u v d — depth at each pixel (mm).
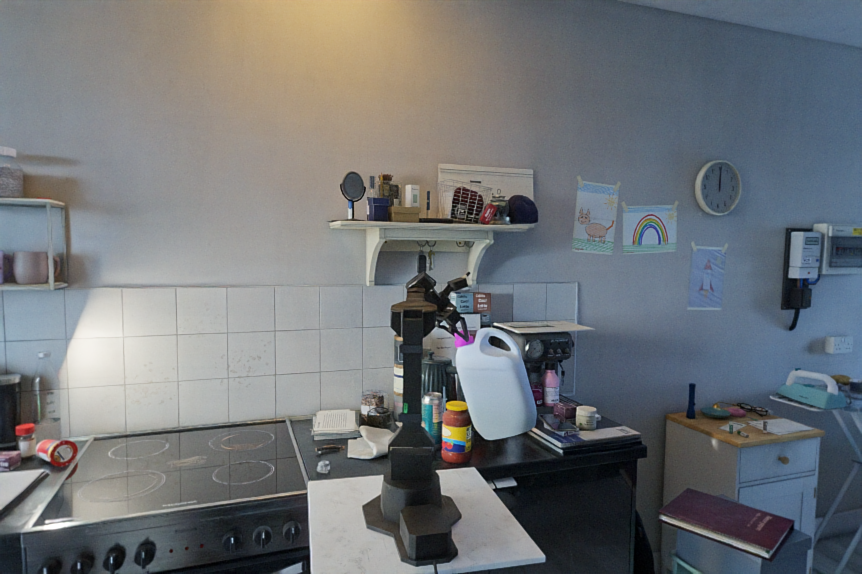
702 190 2489
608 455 1688
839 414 2666
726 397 2666
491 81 2124
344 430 1768
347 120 1948
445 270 2118
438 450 1674
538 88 2195
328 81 1915
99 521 1195
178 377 1817
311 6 1878
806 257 2673
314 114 1908
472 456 1629
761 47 2572
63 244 1676
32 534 1154
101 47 1680
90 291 1712
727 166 2527
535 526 1640
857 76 2800
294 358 1940
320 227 1944
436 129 2063
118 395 1760
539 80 2193
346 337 1998
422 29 2015
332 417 1893
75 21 1653
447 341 2051
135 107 1722
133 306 1756
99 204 1709
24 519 1233
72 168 1678
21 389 1670
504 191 2149
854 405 2422
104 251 1723
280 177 1885
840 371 2927
